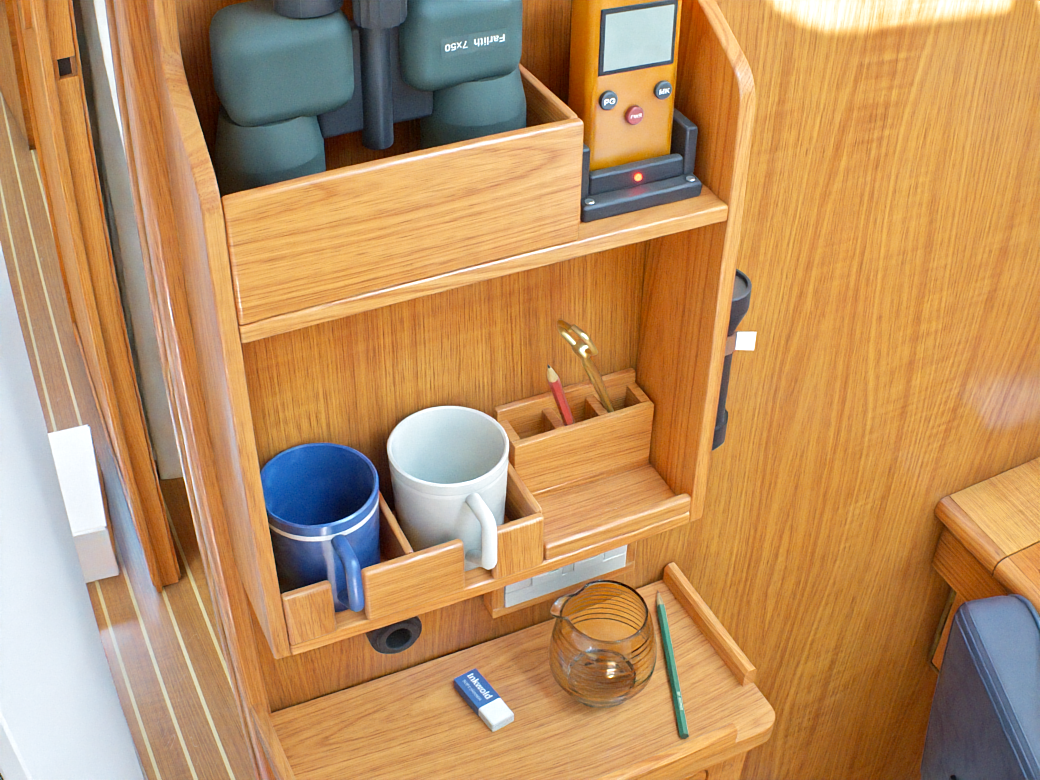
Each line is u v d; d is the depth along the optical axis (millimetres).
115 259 2019
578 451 977
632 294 960
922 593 1455
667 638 1129
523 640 1135
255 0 677
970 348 1215
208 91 718
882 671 1526
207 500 898
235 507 840
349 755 1031
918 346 1173
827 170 989
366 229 707
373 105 707
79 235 1790
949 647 1234
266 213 672
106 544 2224
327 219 691
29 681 307
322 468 909
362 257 716
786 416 1142
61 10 1594
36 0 1559
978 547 1300
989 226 1121
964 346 1208
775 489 1198
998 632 1179
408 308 875
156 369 2115
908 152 1018
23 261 3078
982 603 1211
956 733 1234
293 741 1040
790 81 920
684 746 1022
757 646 1350
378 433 928
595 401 986
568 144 734
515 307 917
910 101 986
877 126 986
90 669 715
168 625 2191
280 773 992
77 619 754
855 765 1660
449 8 683
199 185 653
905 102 984
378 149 725
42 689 338
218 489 897
